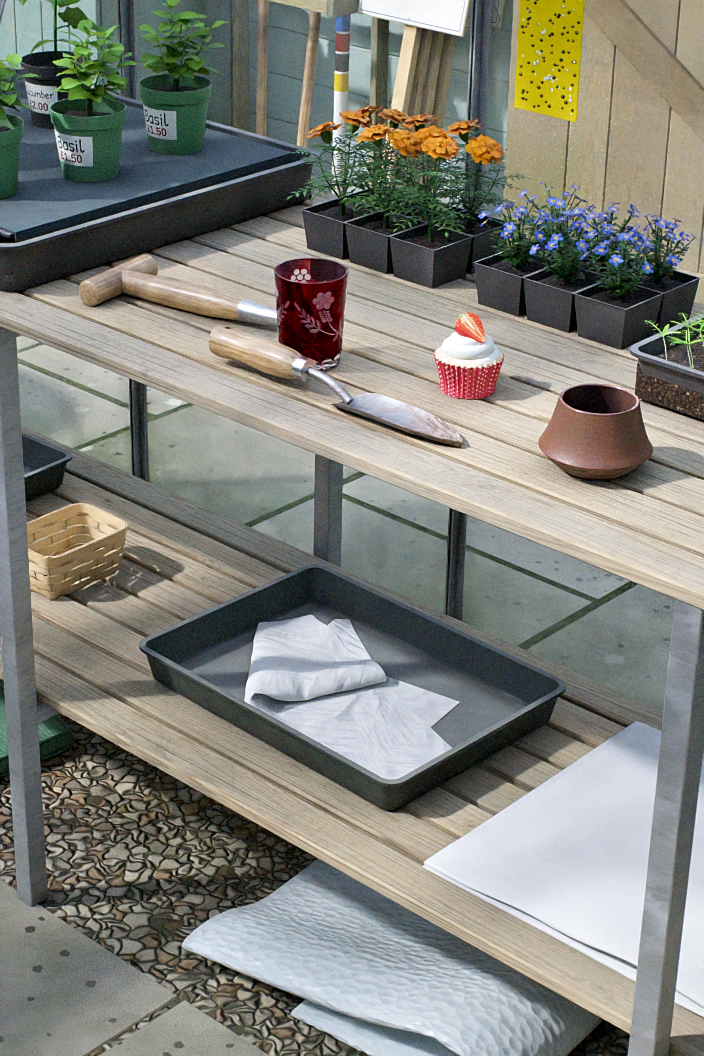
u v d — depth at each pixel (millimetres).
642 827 2242
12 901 2601
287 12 4879
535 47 2111
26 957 2503
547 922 2082
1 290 2291
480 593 3358
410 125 2370
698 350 2055
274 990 2460
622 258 2157
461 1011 2298
